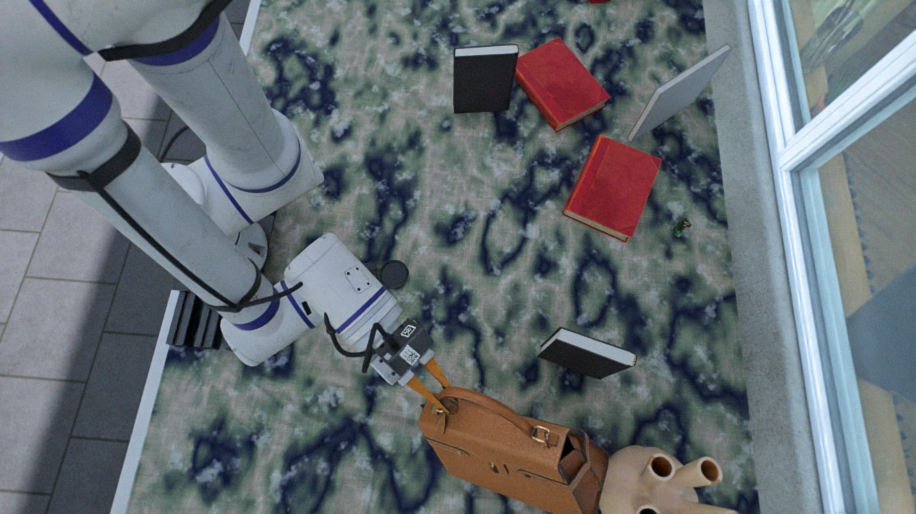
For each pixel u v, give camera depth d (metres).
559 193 1.303
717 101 1.713
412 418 1.116
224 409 1.121
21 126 0.446
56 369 2.028
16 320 2.094
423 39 1.468
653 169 1.287
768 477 1.321
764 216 1.570
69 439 1.940
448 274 1.228
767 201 1.588
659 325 1.188
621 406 1.127
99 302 2.121
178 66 0.536
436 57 1.446
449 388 0.779
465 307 1.201
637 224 1.274
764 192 1.598
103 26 0.433
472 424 0.831
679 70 1.434
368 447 1.096
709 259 1.244
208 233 0.664
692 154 1.343
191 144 2.378
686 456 1.092
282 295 0.745
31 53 0.416
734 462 1.089
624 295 1.212
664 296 1.212
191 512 1.053
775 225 1.560
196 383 1.140
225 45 0.572
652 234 1.265
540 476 0.792
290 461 1.086
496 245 1.254
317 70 1.429
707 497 1.065
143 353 2.051
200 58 0.544
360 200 1.294
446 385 0.809
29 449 1.927
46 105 0.447
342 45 1.459
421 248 1.251
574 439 0.785
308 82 1.416
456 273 1.229
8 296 2.128
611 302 1.206
